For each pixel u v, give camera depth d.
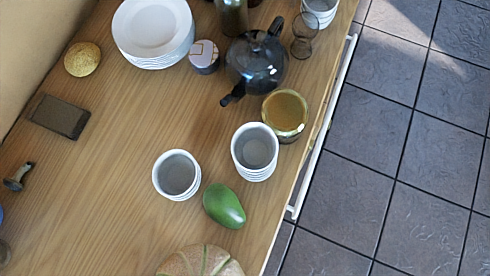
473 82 1.937
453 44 2.027
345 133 1.840
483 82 1.936
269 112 0.792
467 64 1.978
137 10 0.932
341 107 1.893
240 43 0.839
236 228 0.764
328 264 1.609
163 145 0.857
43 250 0.770
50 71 0.940
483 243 1.625
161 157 0.743
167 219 0.794
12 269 0.755
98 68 0.938
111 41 0.968
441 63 1.983
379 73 1.965
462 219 1.669
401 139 1.824
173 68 0.934
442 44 2.028
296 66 0.931
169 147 0.855
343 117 1.872
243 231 0.782
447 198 1.709
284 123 0.782
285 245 1.643
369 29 2.072
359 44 2.035
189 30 0.895
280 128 0.778
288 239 1.653
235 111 0.886
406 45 2.029
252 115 0.882
